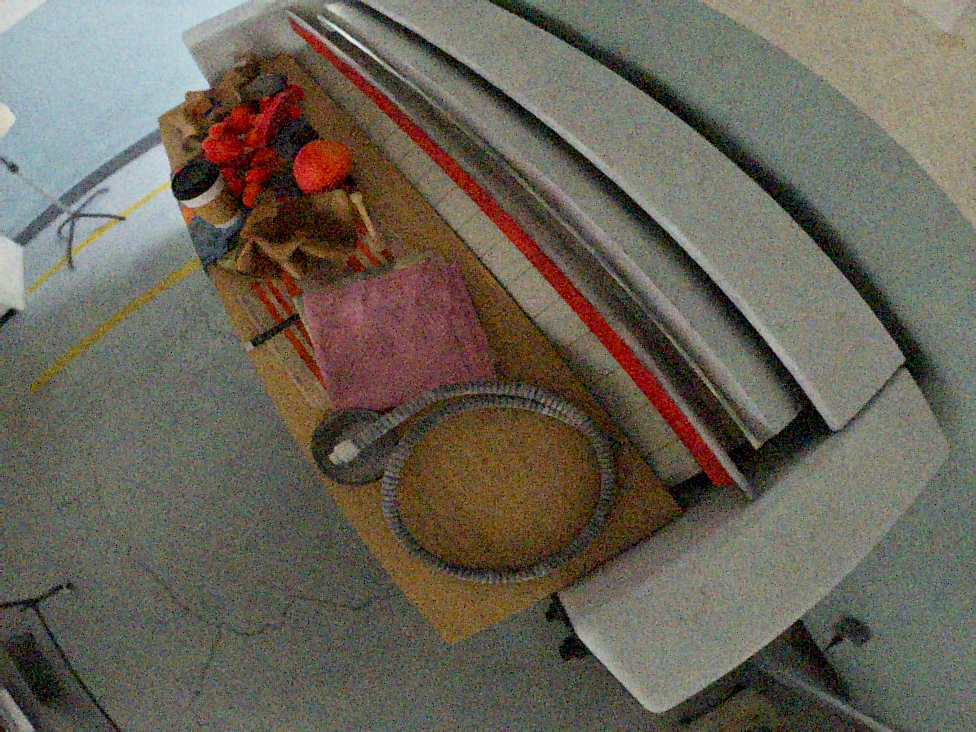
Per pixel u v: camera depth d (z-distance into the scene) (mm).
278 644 1180
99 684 1039
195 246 522
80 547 1229
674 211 405
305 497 1330
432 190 536
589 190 437
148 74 1378
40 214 1580
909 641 591
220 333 1482
